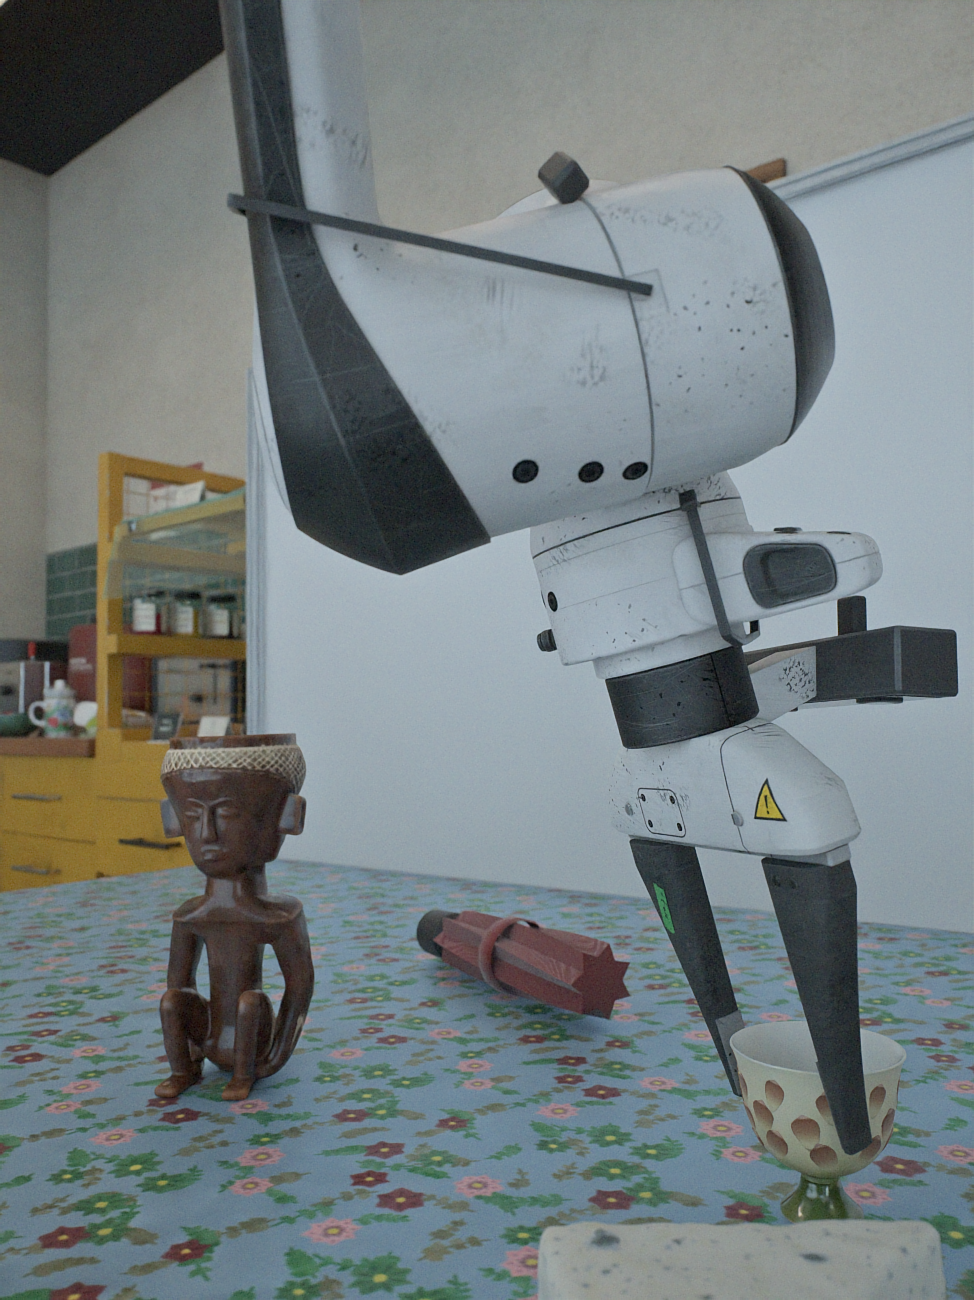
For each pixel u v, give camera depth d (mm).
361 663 1478
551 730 1267
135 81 3382
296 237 284
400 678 1429
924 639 394
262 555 1620
